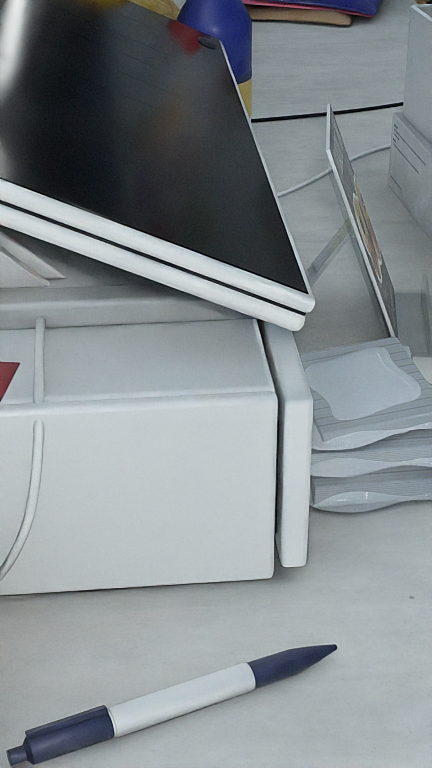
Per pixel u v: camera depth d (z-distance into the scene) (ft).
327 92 3.895
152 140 1.934
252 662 1.664
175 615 1.796
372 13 4.589
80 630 1.769
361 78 4.020
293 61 4.186
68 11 2.383
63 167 1.670
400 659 1.717
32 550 1.777
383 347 2.203
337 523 1.983
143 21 2.578
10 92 1.837
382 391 2.056
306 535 1.816
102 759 1.564
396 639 1.751
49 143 1.725
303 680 1.682
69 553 1.785
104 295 1.856
